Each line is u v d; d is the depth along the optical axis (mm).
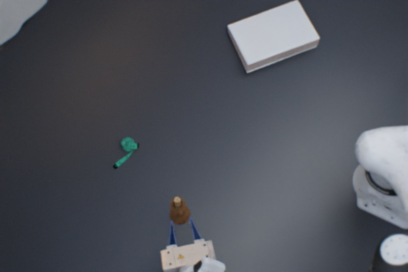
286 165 2010
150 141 2039
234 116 2059
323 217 1962
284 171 2005
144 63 2116
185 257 1714
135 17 2165
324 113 2058
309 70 2101
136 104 2076
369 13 2157
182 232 1955
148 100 2079
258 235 1949
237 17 2160
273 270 1918
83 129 2054
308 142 2031
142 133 2047
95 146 2037
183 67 2110
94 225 1965
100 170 2014
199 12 2167
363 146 1641
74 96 2087
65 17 2169
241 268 1921
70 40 2144
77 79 2103
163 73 2105
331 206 1971
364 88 2080
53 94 2090
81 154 2030
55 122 2062
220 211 1971
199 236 1775
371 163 1633
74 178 2008
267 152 2023
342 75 2094
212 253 1713
